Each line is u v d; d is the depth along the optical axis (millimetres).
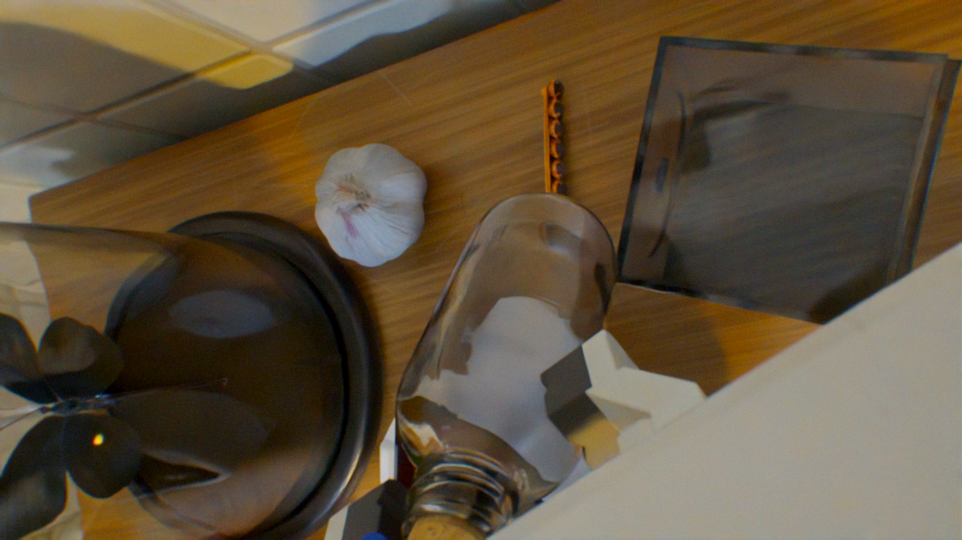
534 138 348
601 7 337
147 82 388
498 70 354
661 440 99
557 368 148
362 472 368
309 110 391
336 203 329
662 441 99
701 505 86
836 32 304
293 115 394
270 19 349
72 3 308
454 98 362
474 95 358
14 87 368
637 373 129
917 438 76
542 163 346
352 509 159
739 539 80
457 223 361
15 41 328
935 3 293
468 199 359
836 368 89
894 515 72
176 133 463
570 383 141
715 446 92
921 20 294
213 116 448
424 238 367
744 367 315
